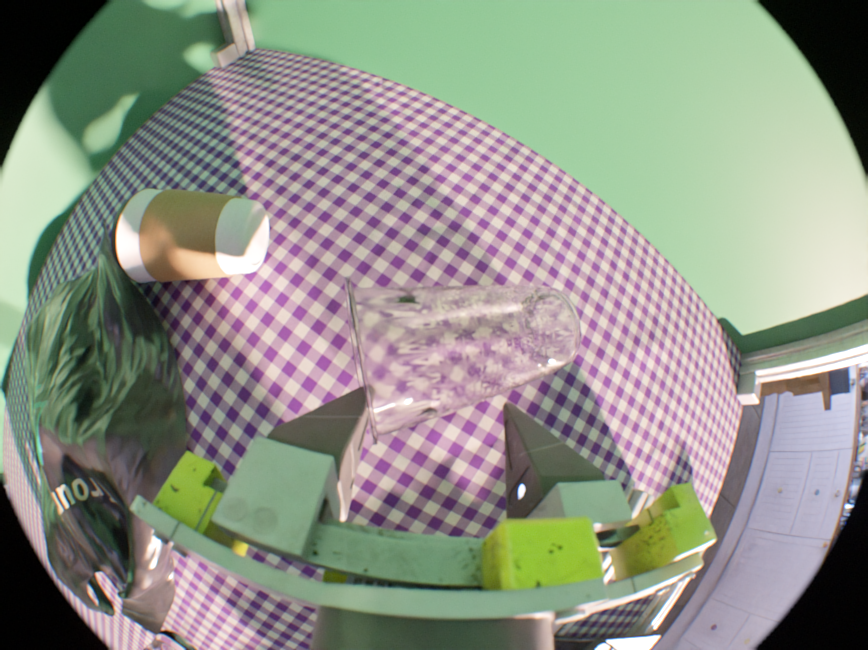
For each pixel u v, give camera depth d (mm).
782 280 131
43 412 65
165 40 121
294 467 60
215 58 200
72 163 111
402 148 209
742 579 507
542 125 202
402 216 194
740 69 55
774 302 152
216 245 126
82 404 96
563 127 192
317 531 51
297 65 226
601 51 116
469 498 158
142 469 100
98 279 119
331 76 225
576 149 203
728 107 84
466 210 202
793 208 86
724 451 195
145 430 112
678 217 186
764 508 701
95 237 148
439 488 157
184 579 105
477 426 169
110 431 95
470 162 215
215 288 163
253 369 156
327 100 214
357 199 192
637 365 196
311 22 182
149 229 106
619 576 55
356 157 201
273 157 192
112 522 90
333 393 161
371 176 198
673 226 197
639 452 180
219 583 113
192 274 133
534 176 222
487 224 202
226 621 102
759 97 58
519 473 94
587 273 207
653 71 105
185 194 120
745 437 1055
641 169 178
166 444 119
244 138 193
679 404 196
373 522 146
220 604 107
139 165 172
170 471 116
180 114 192
